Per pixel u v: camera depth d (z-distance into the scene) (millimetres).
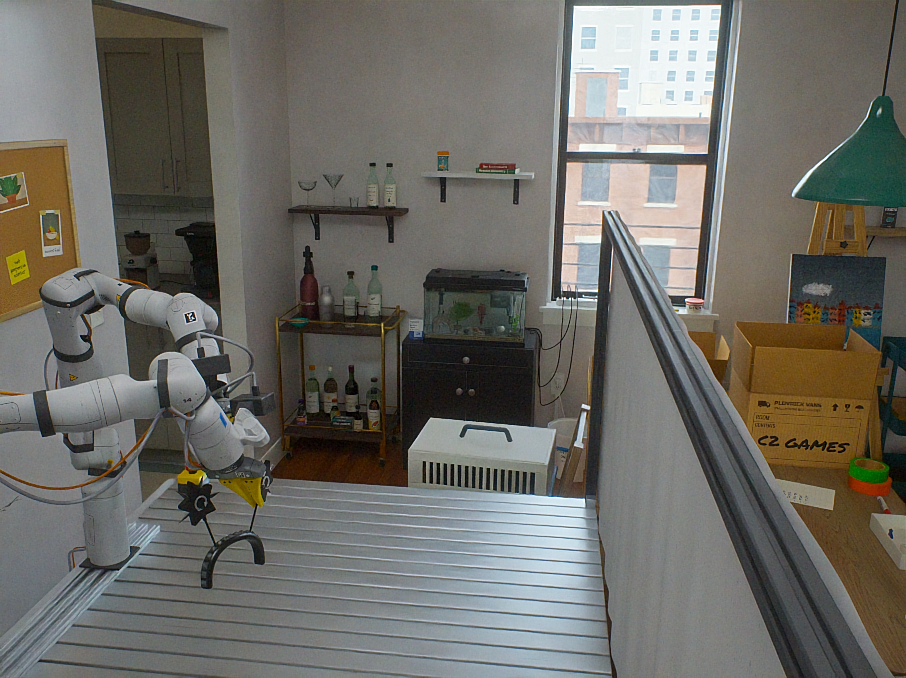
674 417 1047
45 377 1889
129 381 1181
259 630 1761
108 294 1678
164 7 2926
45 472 2383
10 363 2208
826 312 3637
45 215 2302
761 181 3985
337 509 2295
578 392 4412
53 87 2330
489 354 4001
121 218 4523
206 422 1263
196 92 3962
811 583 453
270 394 1452
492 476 2646
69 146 2417
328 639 1734
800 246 4040
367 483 4092
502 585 1938
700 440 696
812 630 412
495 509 2306
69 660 1659
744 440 678
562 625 1790
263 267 4002
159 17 3082
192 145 4036
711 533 792
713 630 765
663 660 1038
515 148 4116
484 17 3971
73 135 2434
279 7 4038
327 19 4083
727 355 3849
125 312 1612
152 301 1586
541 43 3964
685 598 912
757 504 558
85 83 2480
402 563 2027
